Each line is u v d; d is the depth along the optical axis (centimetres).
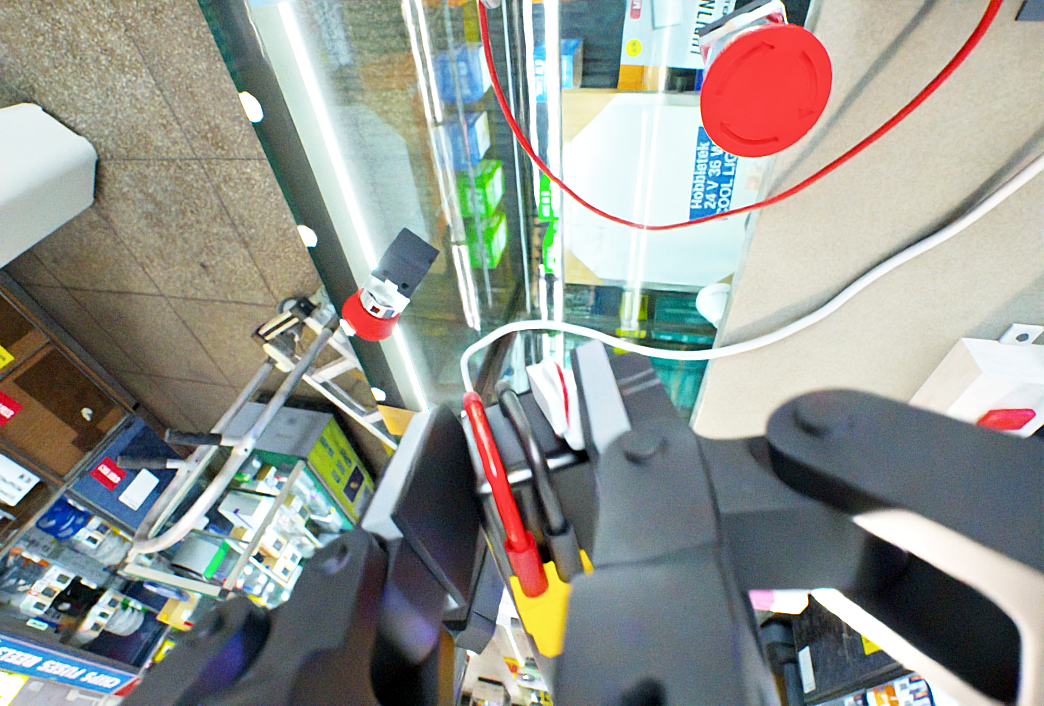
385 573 6.3
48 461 228.1
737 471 5.2
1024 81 17.0
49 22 117.3
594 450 6.4
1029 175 18.2
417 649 6.5
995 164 19.2
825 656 233.5
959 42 16.6
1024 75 16.9
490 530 8.8
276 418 222.2
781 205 22.6
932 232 21.9
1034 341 24.9
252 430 114.5
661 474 5.0
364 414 181.3
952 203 20.8
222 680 5.5
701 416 35.1
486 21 20.7
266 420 117.5
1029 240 21.2
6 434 209.7
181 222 161.0
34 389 219.3
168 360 231.9
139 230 168.1
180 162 142.5
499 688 779.6
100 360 247.4
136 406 275.5
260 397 234.5
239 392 240.2
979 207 20.0
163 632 300.1
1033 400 24.2
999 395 24.4
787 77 13.9
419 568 7.1
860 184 21.1
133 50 118.9
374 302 31.2
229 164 139.7
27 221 135.0
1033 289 22.8
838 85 18.5
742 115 15.0
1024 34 16.1
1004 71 17.0
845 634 217.5
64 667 244.7
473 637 39.5
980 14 16.0
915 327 25.9
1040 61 16.5
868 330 26.7
